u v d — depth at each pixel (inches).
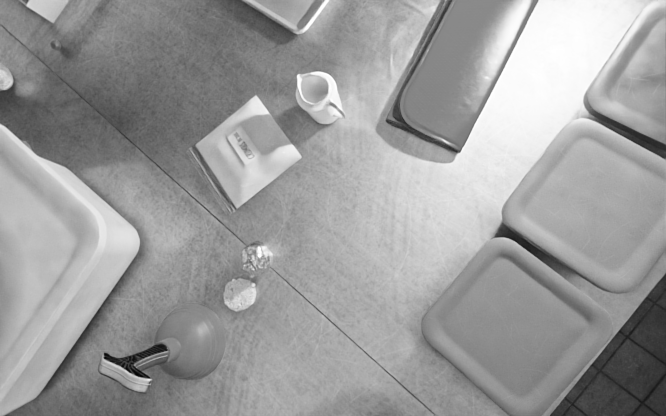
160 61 33.86
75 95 35.56
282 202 29.22
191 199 31.09
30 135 36.13
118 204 32.67
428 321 21.04
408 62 28.52
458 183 26.40
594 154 20.50
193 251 30.36
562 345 19.54
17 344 24.32
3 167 27.03
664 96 20.13
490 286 20.73
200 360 26.89
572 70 25.75
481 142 26.44
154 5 34.95
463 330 20.72
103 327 31.25
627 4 25.56
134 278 31.25
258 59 31.56
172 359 25.85
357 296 26.87
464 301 20.92
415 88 26.82
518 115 26.14
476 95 25.95
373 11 29.79
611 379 52.35
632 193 19.81
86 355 31.23
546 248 20.23
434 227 26.34
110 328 31.08
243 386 27.82
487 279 20.82
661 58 20.42
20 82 37.44
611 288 19.26
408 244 26.58
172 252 30.79
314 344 27.07
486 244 20.98
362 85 29.10
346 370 26.31
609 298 23.33
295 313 27.72
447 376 24.79
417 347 25.46
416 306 25.86
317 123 29.50
